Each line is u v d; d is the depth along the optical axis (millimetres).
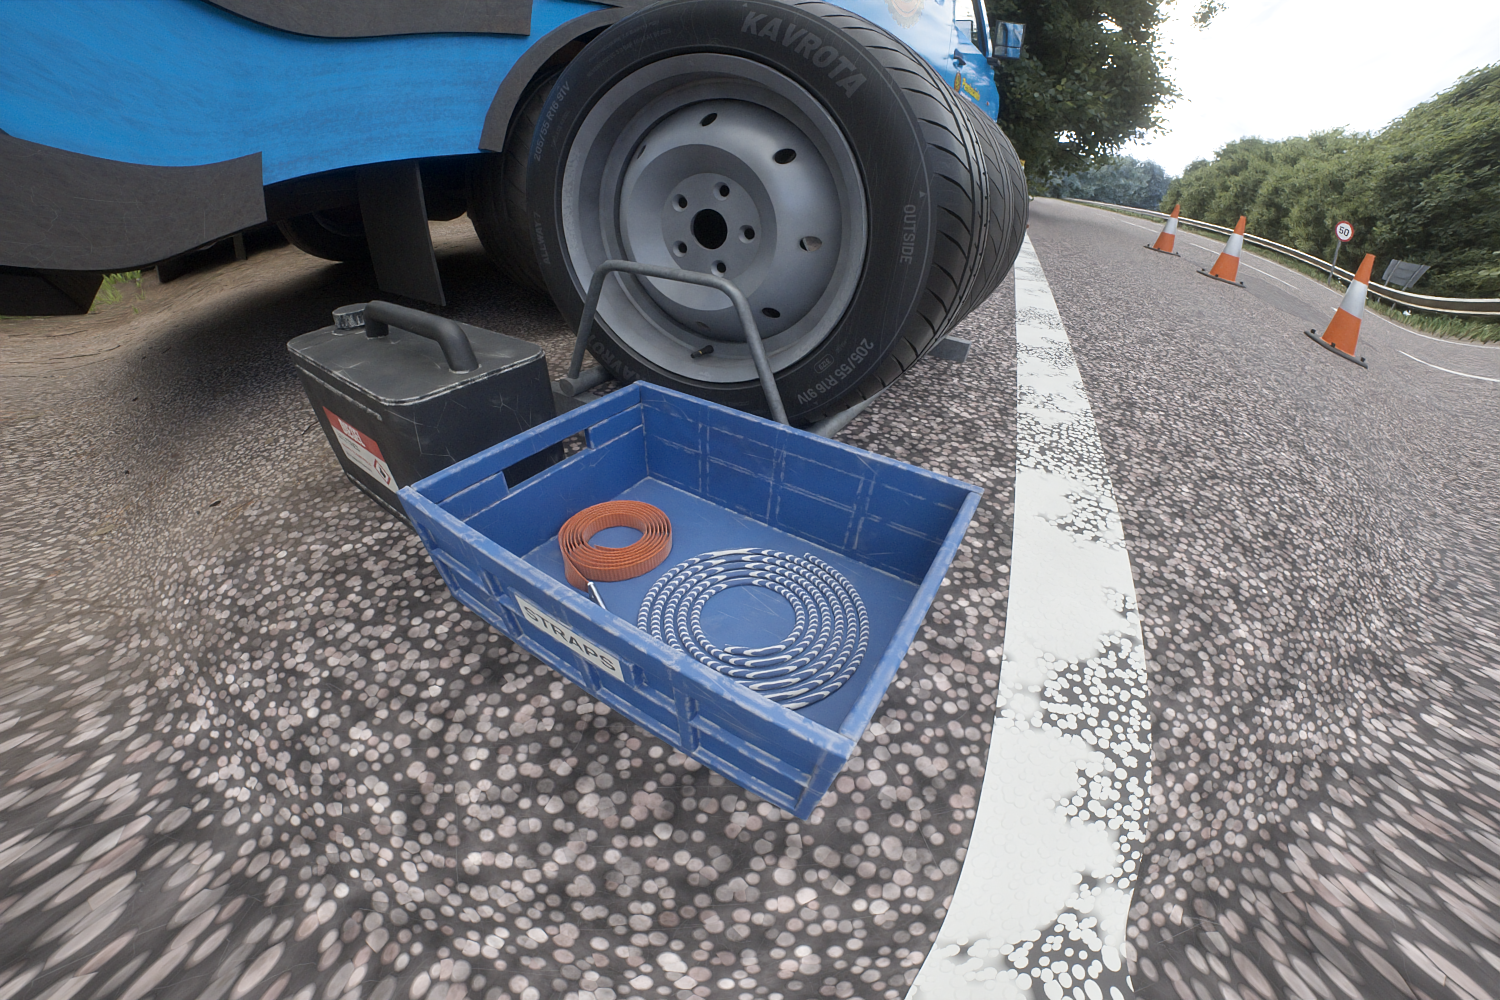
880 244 468
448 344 425
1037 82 5947
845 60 381
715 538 579
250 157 426
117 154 328
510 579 336
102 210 328
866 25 372
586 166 613
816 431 665
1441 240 15228
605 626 292
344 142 549
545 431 491
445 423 425
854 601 503
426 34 532
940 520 474
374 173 745
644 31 442
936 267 460
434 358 467
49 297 496
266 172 470
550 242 686
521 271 1060
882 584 532
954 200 426
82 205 320
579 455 553
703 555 544
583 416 528
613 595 496
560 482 538
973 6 2416
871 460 478
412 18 482
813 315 613
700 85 513
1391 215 15786
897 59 375
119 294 2058
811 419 639
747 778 338
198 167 372
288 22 369
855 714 252
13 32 296
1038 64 6232
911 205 430
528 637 430
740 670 423
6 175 299
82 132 315
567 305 734
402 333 528
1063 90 5889
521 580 324
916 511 483
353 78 490
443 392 412
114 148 326
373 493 578
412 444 416
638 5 791
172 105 340
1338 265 20320
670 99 540
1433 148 14638
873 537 529
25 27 298
